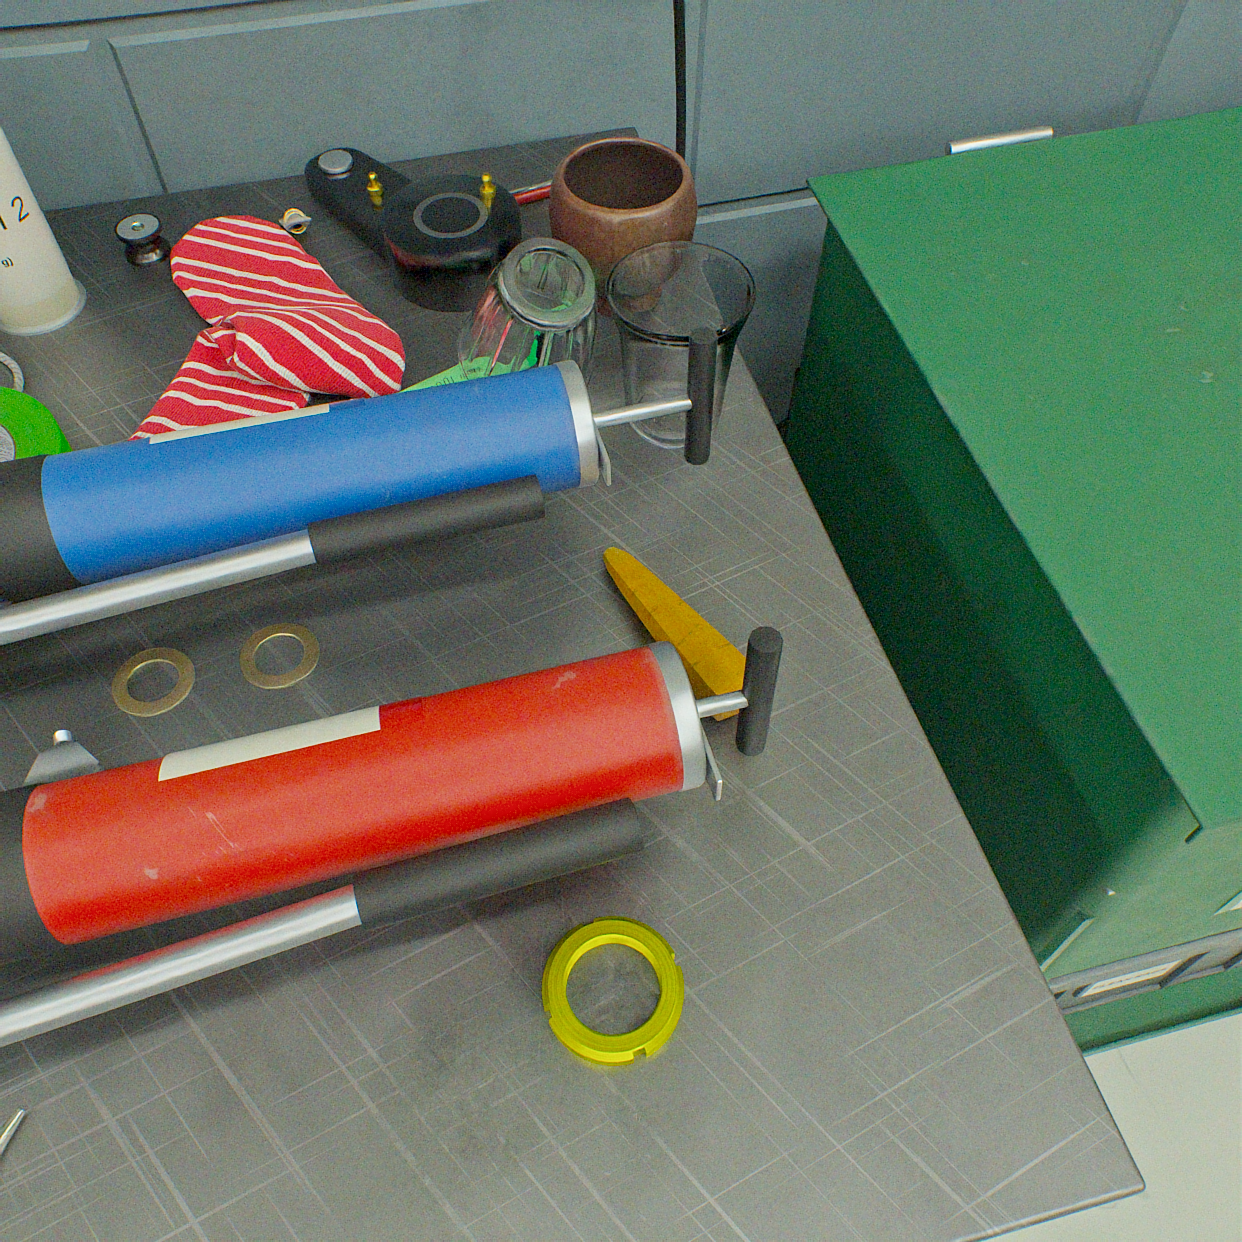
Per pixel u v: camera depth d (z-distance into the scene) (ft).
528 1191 1.385
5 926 1.310
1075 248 2.439
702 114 2.845
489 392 1.745
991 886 1.613
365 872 1.363
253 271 2.378
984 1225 1.365
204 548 1.715
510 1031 1.495
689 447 1.942
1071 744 2.036
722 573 1.945
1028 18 2.867
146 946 1.563
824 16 2.721
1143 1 2.917
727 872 1.624
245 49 2.444
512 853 1.361
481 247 2.259
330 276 2.412
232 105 2.532
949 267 2.403
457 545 1.981
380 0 2.446
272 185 2.601
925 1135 1.423
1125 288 2.361
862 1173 1.397
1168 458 2.079
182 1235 1.358
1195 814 1.665
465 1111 1.438
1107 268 2.399
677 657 1.452
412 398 1.743
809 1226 1.364
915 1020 1.504
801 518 2.018
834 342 2.718
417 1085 1.456
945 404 2.164
